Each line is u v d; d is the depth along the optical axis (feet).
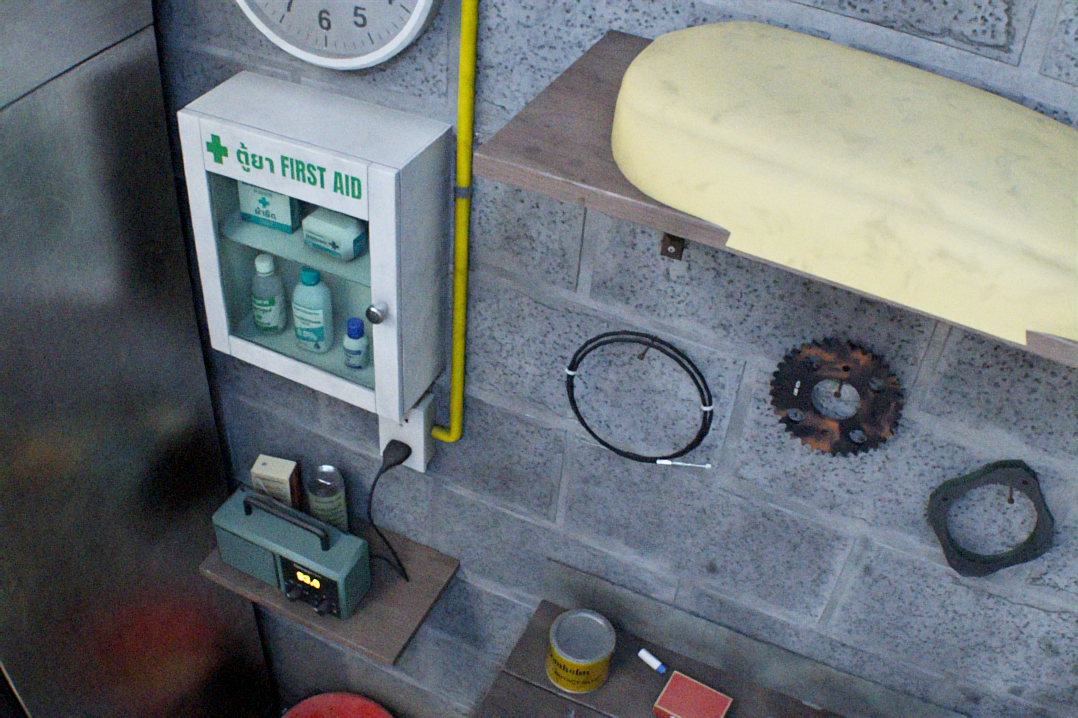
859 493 3.997
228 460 5.850
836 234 2.315
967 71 2.894
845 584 4.325
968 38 2.829
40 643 4.411
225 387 5.444
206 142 3.826
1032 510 3.667
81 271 3.986
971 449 3.641
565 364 4.282
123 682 5.174
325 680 6.988
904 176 2.296
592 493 4.657
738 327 3.794
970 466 3.685
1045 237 2.199
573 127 2.764
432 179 3.819
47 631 4.439
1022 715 4.311
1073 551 3.686
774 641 4.722
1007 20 2.745
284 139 3.672
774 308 3.680
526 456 4.714
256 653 6.597
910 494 3.886
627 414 4.290
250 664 6.561
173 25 4.120
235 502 5.096
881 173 2.302
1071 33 2.673
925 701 4.489
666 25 3.235
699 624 4.830
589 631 4.802
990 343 3.365
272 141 3.678
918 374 3.577
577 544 4.914
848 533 4.142
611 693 4.837
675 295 3.837
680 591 4.811
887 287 2.327
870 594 4.287
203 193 4.000
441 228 4.044
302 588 4.998
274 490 5.311
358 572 4.972
